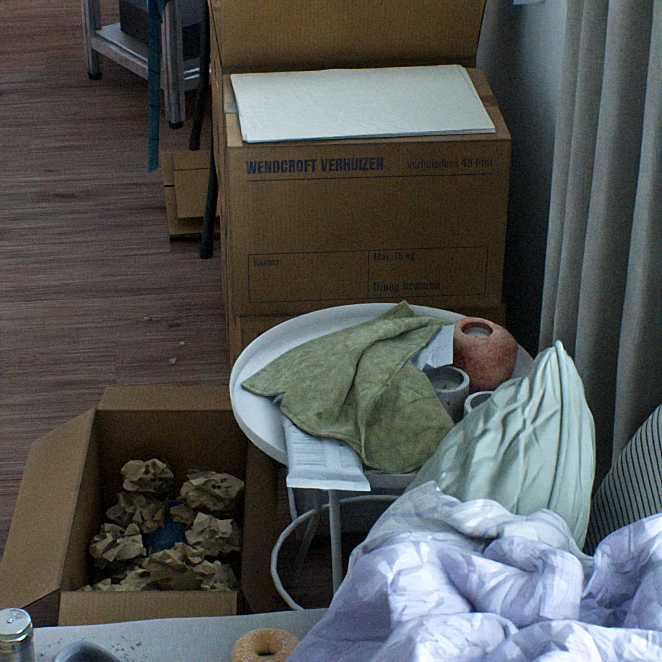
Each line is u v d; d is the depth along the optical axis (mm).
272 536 2637
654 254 1959
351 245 2804
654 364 2061
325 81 2911
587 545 1912
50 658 1966
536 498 1757
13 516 2615
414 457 2165
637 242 1955
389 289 2855
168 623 2030
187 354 3376
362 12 2941
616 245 2080
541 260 2997
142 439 2796
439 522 1757
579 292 2245
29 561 2466
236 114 2803
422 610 1616
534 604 1584
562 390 1805
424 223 2794
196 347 3400
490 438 1815
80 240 3808
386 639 1665
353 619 1677
